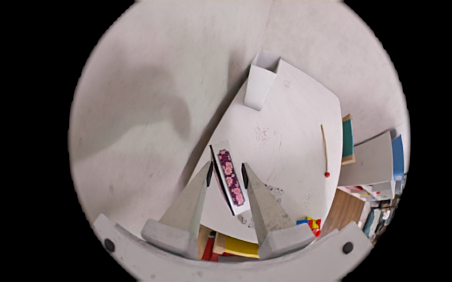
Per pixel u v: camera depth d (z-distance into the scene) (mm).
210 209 242
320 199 266
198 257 508
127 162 87
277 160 293
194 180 74
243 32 200
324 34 205
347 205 705
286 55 424
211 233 565
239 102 334
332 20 110
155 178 160
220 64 212
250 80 230
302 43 316
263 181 274
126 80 52
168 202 240
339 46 203
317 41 260
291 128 325
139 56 50
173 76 114
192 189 63
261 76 208
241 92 346
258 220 51
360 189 513
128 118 74
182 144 226
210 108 290
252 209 66
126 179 87
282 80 385
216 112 349
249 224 237
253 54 392
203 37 113
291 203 260
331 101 396
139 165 112
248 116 322
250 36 252
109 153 55
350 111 444
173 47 82
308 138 321
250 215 245
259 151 296
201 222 228
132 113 78
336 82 377
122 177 79
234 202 87
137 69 58
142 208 126
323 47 268
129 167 91
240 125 312
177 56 98
